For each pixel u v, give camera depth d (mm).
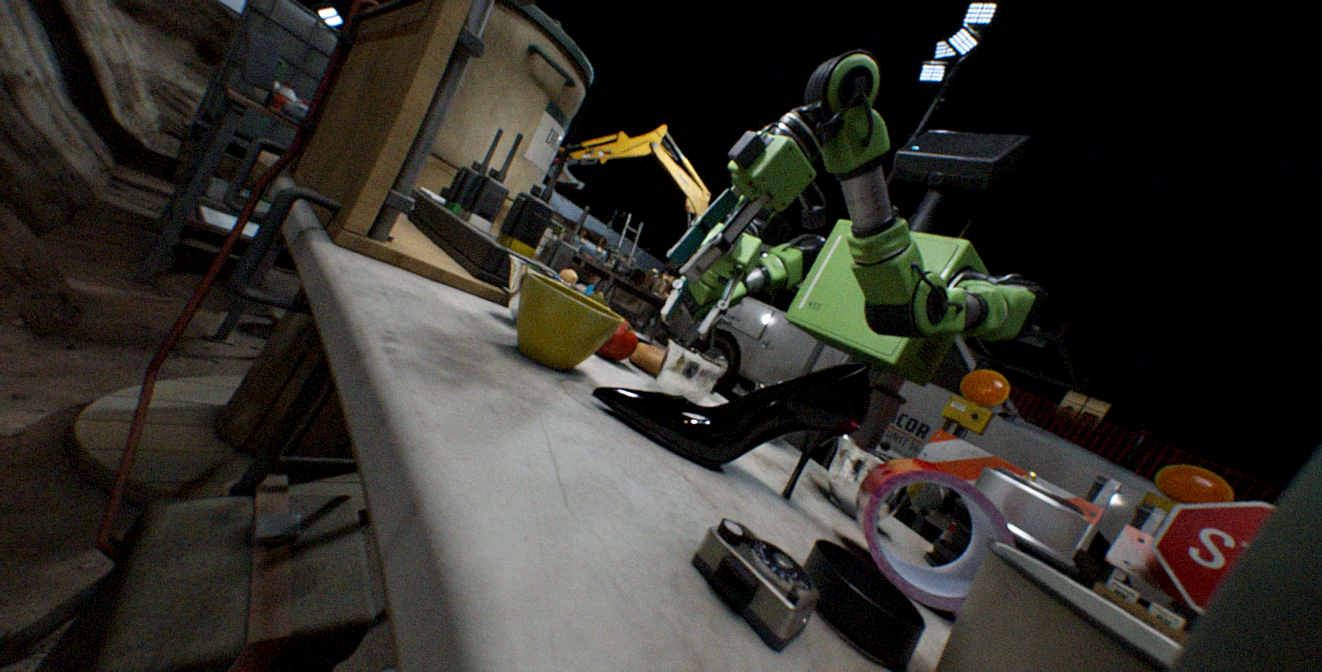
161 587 667
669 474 331
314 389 847
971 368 4472
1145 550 2363
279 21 3605
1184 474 2487
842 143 564
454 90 525
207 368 1628
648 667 161
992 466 2378
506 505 202
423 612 167
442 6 490
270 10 3574
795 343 5569
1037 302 857
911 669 263
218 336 1805
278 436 848
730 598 219
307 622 685
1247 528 2036
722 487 366
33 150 2302
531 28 1284
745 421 392
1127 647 166
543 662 143
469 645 148
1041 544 448
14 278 1493
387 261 529
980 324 798
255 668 654
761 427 399
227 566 717
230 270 2479
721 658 184
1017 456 4019
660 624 182
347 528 848
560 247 937
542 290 409
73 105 3225
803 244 1186
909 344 933
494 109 1287
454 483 202
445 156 1281
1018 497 459
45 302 1538
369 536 1232
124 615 633
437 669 152
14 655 819
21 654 823
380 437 242
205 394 1430
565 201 14156
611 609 175
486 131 1290
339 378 312
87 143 3008
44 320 1510
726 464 435
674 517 271
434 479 203
